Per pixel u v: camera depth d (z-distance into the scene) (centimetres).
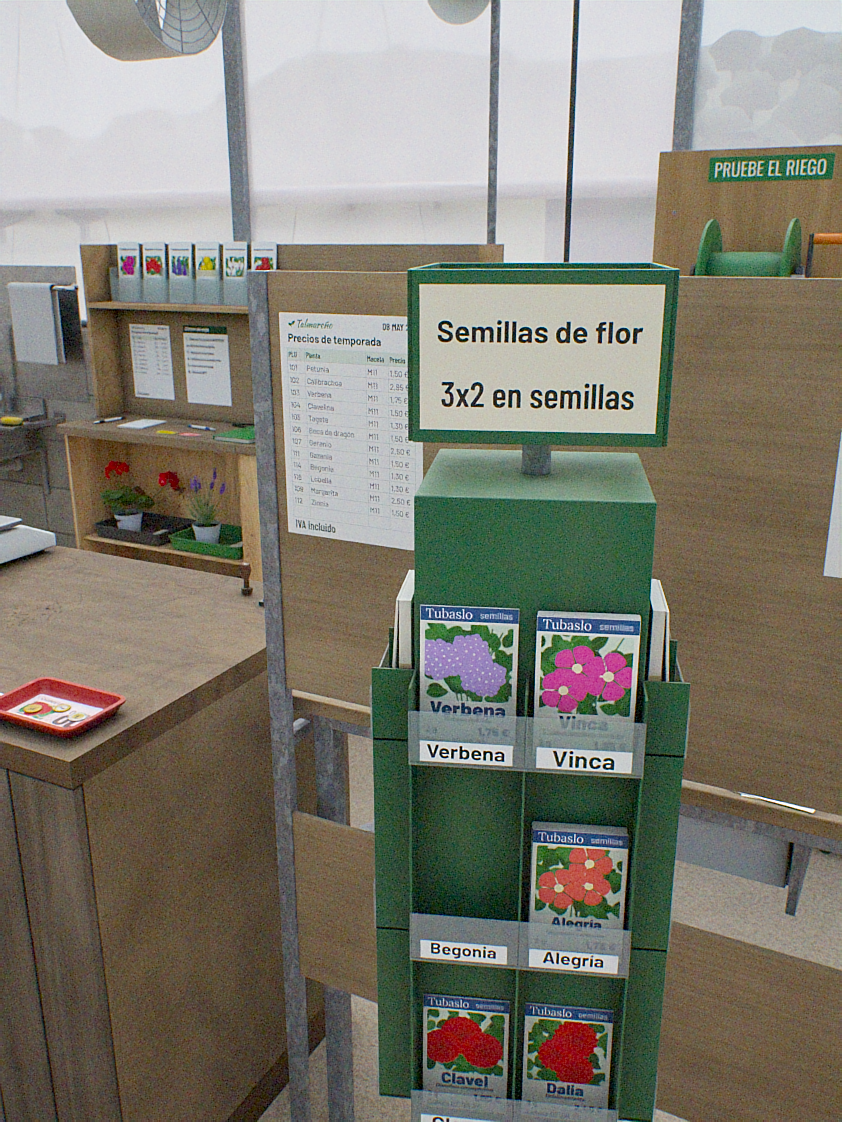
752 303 105.2
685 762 123.1
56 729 134.8
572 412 71.0
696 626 117.7
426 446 127.6
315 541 139.6
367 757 316.2
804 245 254.4
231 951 170.6
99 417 381.4
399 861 84.7
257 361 135.3
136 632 173.4
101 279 372.2
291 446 137.0
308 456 136.2
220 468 379.6
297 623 145.1
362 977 158.7
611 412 70.7
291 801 155.4
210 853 161.2
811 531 108.8
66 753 132.8
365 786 299.5
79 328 393.9
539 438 71.9
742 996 128.4
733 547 113.2
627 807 80.4
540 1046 88.0
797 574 110.8
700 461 112.2
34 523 436.6
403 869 84.9
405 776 82.1
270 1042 186.4
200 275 357.0
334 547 138.4
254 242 343.9
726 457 110.8
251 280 132.3
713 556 114.5
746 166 255.5
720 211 261.2
